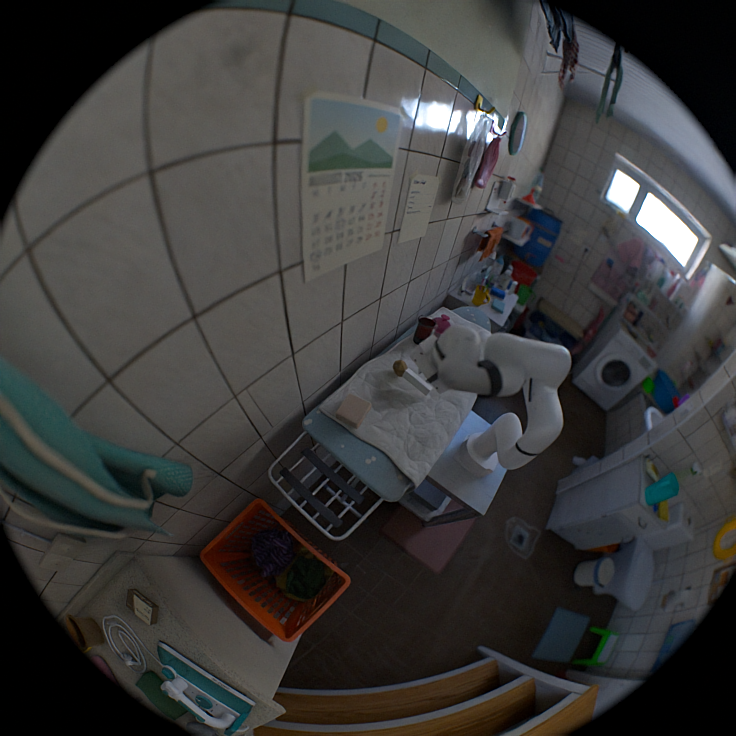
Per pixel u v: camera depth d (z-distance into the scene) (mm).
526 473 1512
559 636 682
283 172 242
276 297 387
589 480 1142
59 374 114
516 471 1517
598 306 1893
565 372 407
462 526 1254
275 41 72
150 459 269
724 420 283
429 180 491
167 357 265
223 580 505
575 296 2038
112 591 182
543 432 423
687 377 1197
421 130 346
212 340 323
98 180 68
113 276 144
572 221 1616
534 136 817
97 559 182
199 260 234
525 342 420
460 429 914
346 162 300
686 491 548
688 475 534
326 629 795
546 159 1379
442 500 1121
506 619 853
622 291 1599
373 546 1143
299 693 393
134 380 227
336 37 100
